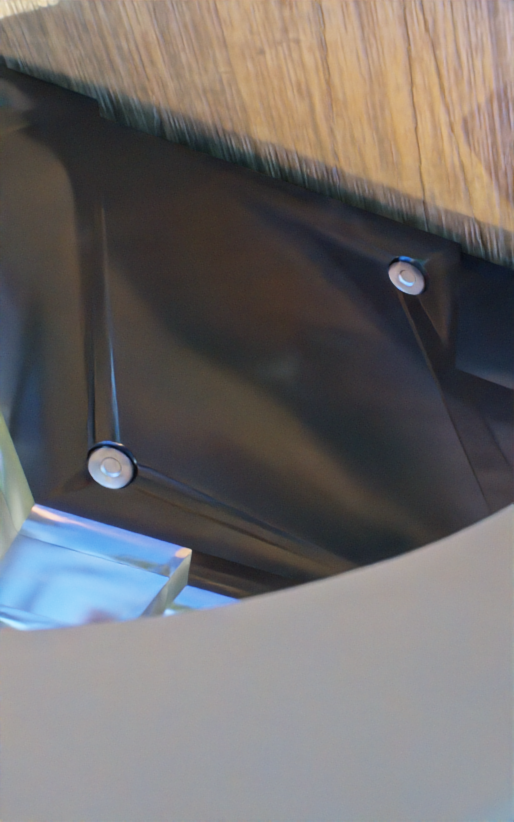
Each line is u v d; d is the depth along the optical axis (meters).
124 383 0.212
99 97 0.236
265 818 0.077
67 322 0.214
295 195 0.240
